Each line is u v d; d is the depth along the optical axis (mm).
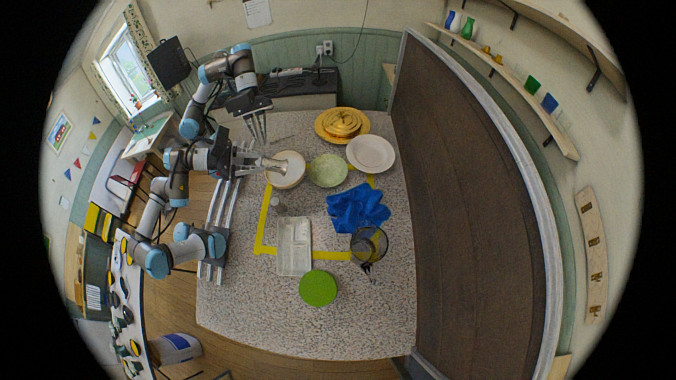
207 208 1497
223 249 482
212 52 972
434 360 282
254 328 461
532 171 145
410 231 665
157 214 301
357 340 457
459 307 283
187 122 371
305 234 657
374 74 1367
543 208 120
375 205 704
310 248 613
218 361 714
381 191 739
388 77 1114
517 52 347
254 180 787
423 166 585
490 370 97
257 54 1113
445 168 436
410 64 608
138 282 439
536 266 120
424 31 934
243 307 502
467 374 141
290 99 1139
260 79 1178
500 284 186
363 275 586
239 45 308
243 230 665
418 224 612
